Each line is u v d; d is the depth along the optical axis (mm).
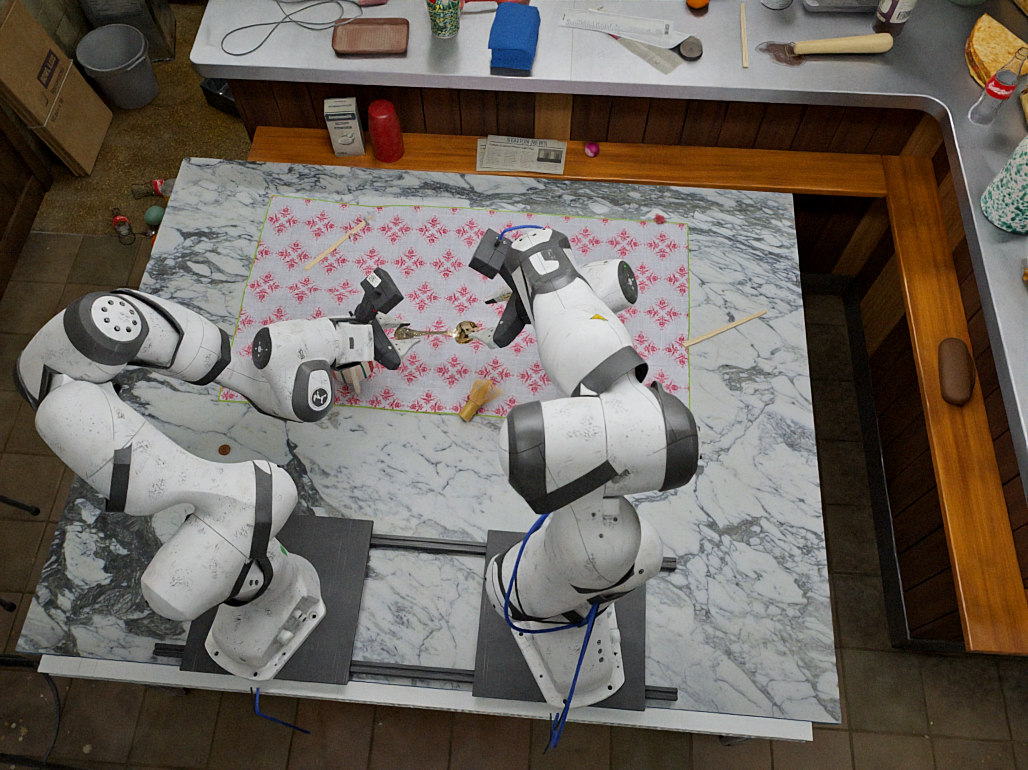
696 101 2006
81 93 2892
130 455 1086
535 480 868
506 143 2129
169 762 2067
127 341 1099
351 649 1449
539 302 1047
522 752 2072
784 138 2094
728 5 1910
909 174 2089
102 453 1075
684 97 1825
